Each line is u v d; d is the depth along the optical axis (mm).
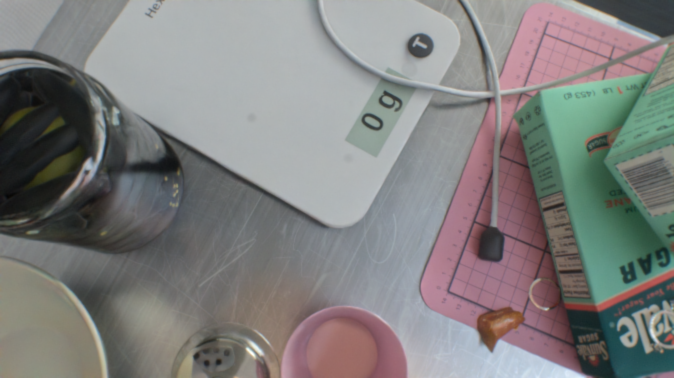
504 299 326
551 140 302
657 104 258
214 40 348
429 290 328
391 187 345
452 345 323
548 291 327
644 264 287
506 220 337
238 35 348
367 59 345
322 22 348
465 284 328
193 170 347
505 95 353
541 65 360
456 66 363
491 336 314
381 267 334
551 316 324
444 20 350
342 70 343
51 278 268
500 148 347
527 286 328
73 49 366
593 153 299
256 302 329
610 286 285
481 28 364
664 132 224
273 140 333
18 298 308
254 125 335
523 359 321
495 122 346
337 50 346
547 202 318
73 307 293
